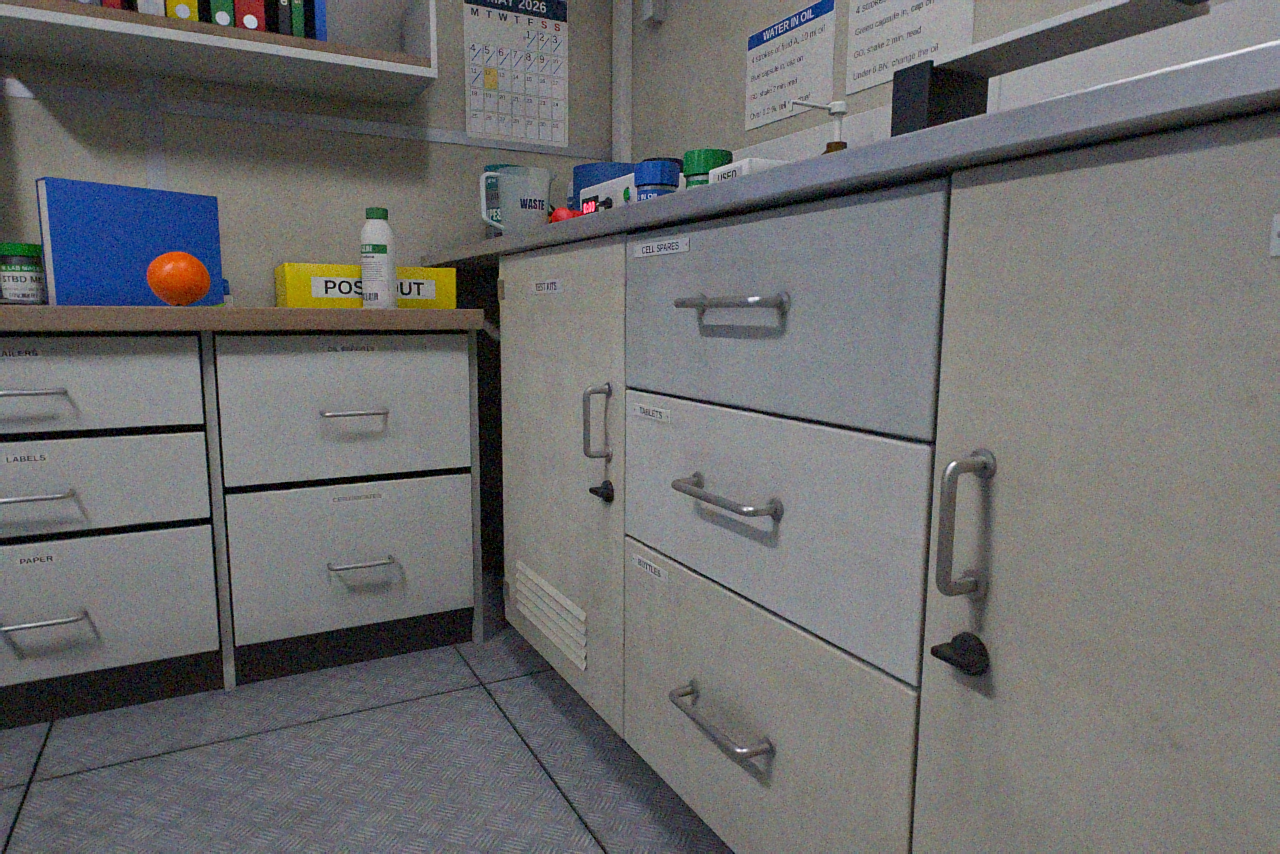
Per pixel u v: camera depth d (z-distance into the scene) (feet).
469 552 5.801
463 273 7.224
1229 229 1.556
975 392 2.096
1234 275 1.553
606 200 4.995
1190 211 1.615
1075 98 1.727
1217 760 1.632
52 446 4.543
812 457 2.685
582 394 4.325
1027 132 1.832
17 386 4.433
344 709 4.986
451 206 7.098
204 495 4.941
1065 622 1.910
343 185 6.658
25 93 5.602
